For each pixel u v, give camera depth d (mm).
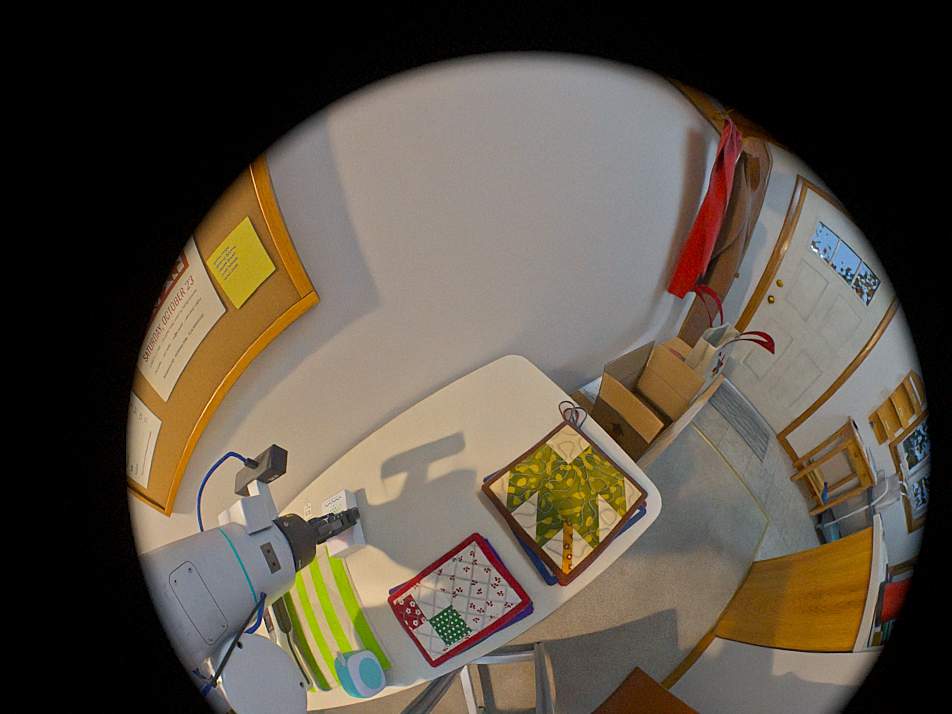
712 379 697
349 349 265
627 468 361
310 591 251
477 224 228
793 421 1041
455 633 241
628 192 246
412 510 334
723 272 474
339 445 374
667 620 807
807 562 433
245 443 189
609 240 363
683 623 785
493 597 266
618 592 900
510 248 294
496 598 266
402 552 303
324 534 216
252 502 107
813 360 651
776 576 596
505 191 192
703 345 502
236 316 76
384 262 201
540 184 197
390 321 282
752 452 1209
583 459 347
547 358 612
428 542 312
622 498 318
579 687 687
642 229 360
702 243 384
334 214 95
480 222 227
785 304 655
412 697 624
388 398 391
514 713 622
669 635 767
